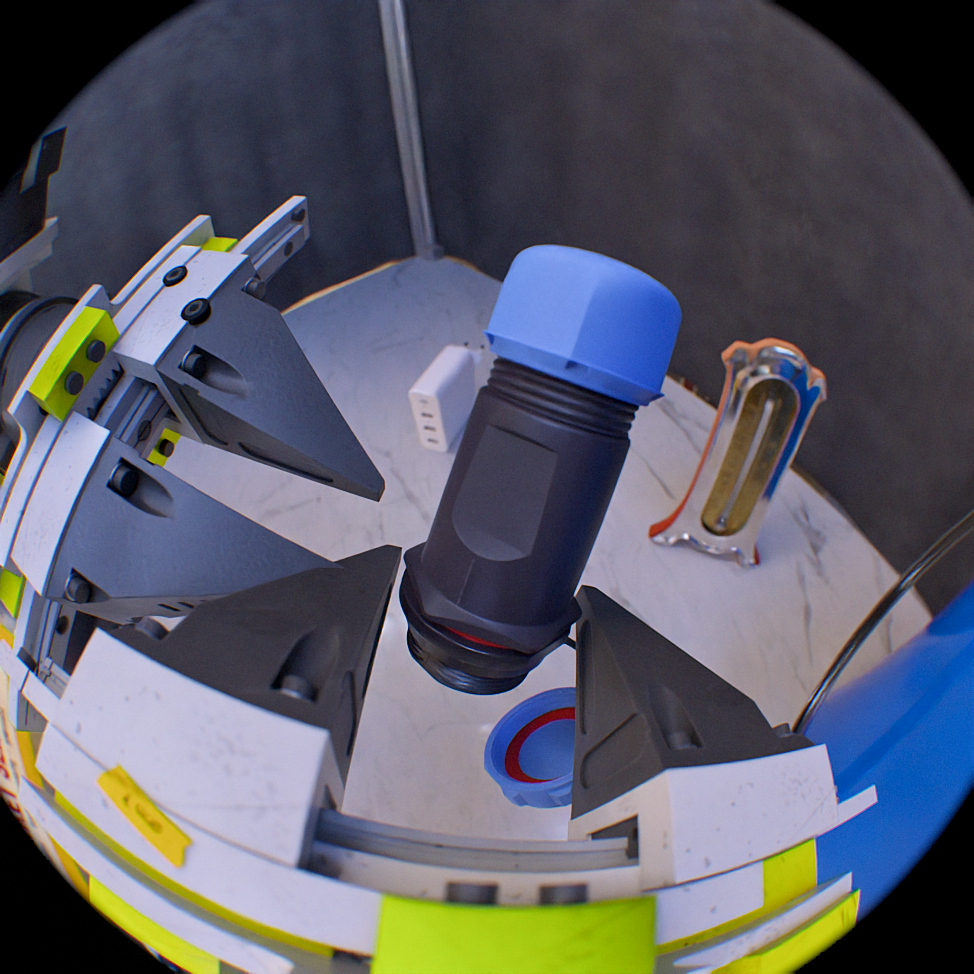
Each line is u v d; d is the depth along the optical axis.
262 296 0.100
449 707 0.276
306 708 0.051
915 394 0.210
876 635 0.253
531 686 0.282
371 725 0.269
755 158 0.222
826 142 0.146
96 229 0.316
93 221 0.302
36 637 0.056
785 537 0.330
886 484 0.273
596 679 0.087
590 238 0.441
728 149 0.238
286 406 0.094
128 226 0.357
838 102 0.101
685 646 0.286
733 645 0.280
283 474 0.418
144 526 0.071
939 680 0.080
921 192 0.095
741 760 0.053
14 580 0.054
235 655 0.055
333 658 0.065
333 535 0.369
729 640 0.283
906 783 0.064
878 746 0.103
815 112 0.131
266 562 0.084
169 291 0.085
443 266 0.690
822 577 0.300
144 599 0.068
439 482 0.396
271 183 0.481
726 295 0.350
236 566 0.080
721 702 0.070
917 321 0.176
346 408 0.471
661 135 0.275
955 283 0.115
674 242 0.354
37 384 0.056
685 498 0.310
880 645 0.246
